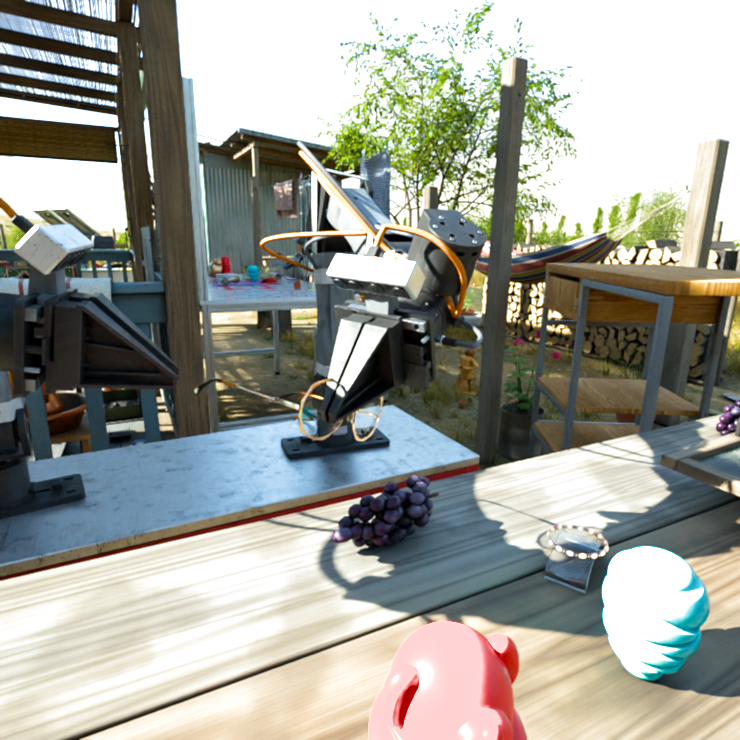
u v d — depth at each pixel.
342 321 0.475
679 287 1.190
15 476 0.669
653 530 0.601
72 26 3.340
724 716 0.361
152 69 1.442
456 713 0.213
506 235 2.197
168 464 0.826
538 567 0.523
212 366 2.269
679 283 1.188
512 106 2.057
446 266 0.484
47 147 5.524
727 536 0.584
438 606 0.468
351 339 0.462
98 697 0.369
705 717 0.360
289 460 0.846
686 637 0.351
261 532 0.579
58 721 0.350
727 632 0.439
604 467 0.758
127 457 0.850
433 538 0.571
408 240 0.643
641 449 0.826
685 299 1.747
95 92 5.030
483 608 0.464
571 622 0.448
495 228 2.212
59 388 0.386
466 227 0.497
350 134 7.511
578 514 0.626
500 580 0.502
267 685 0.381
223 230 9.453
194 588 0.485
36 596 0.471
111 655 0.406
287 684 0.382
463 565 0.524
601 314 1.778
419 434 0.967
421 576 0.506
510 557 0.539
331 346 0.825
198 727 0.348
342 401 0.443
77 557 0.604
